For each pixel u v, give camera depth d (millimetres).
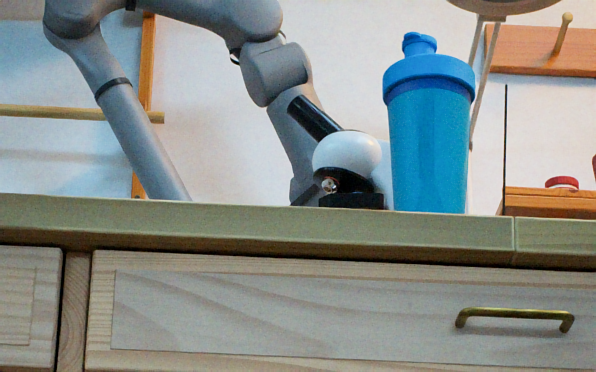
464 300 1499
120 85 1945
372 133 2244
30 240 1500
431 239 1492
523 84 2282
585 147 2252
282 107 1975
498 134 2252
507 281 1510
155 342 1470
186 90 2253
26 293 1481
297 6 2310
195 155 2219
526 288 1507
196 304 1485
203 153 2220
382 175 1738
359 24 2304
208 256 1505
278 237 1485
